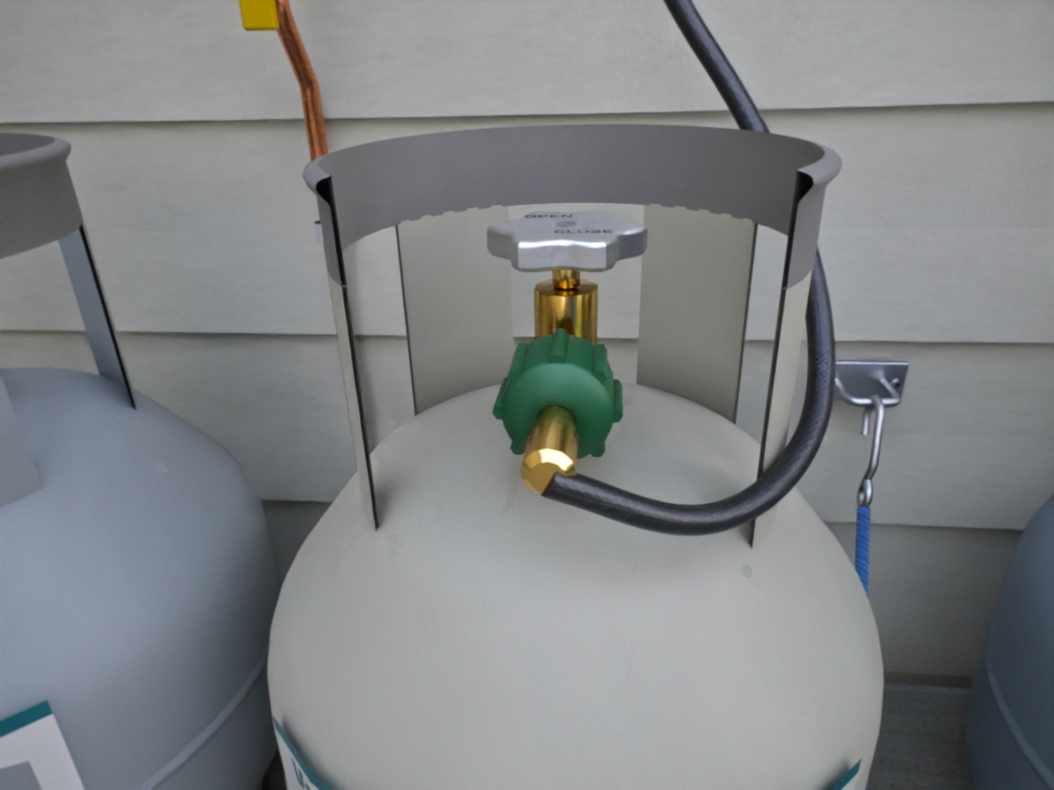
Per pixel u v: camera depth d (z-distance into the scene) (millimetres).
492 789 259
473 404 391
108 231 538
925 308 493
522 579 276
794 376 284
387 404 576
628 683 264
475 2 447
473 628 273
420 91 468
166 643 368
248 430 599
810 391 301
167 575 376
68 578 345
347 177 321
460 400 402
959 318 493
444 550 291
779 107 448
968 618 602
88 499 364
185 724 386
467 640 273
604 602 270
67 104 495
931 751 581
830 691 292
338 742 287
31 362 595
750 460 343
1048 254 474
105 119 496
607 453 327
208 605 392
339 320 281
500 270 410
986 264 480
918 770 566
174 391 592
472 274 404
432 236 382
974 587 590
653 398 393
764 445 280
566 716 261
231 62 474
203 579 392
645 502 244
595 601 270
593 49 448
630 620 269
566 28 446
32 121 502
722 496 312
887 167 463
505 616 271
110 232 538
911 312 495
